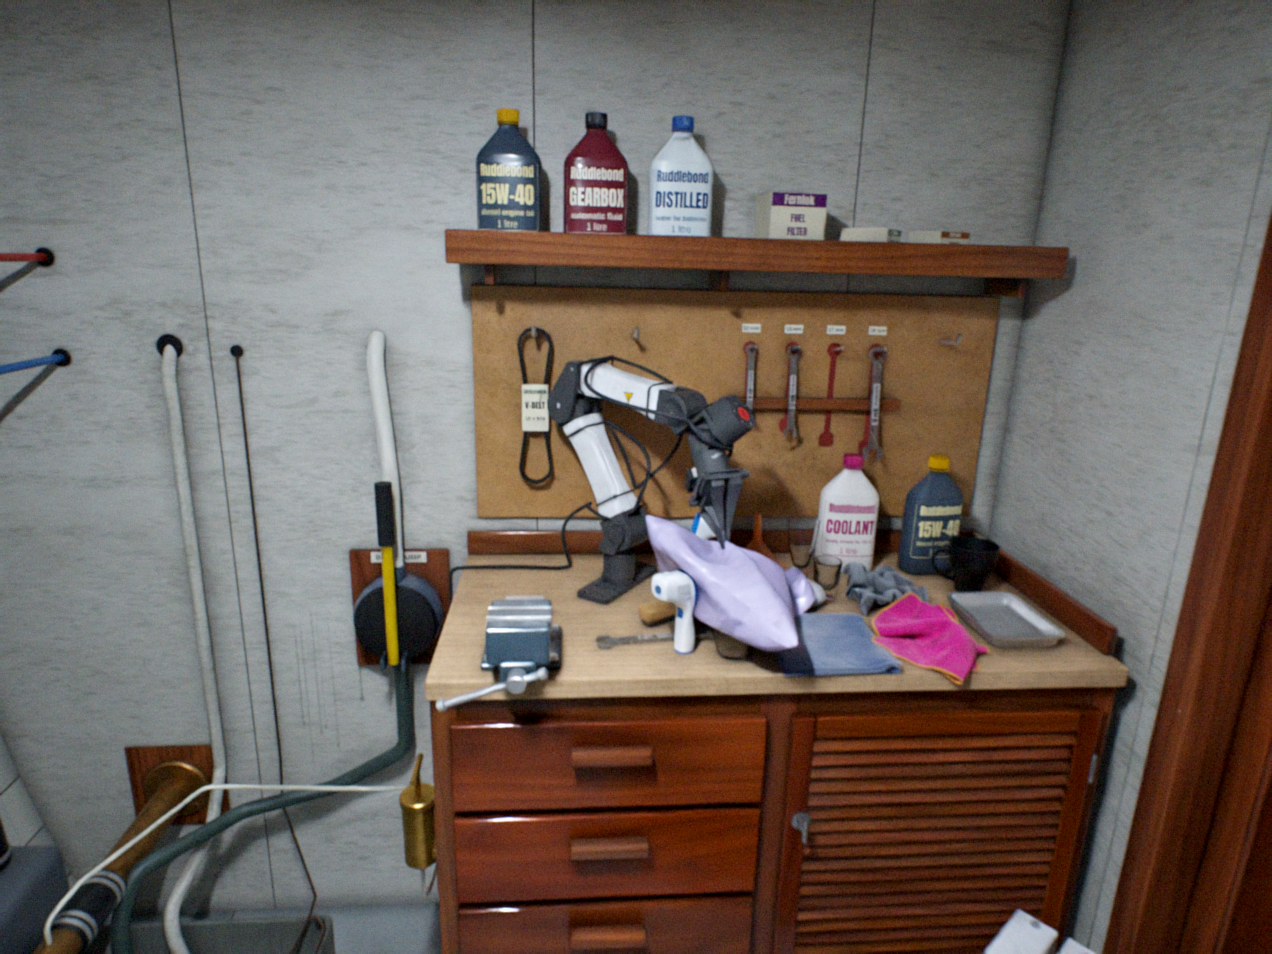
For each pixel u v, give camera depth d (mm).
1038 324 1596
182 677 1713
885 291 1613
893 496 1720
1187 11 1213
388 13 1408
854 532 1603
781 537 1720
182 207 1465
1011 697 1294
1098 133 1417
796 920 1359
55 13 1367
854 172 1546
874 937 1382
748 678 1221
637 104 1481
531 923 1311
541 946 1326
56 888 1554
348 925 1850
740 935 1354
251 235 1487
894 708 1281
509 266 1540
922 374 1651
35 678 1687
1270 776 1161
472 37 1429
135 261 1483
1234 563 1130
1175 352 1235
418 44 1425
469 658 1248
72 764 1747
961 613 1430
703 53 1467
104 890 1452
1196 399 1193
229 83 1417
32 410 1540
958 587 1547
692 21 1451
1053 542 1544
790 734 1268
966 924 1400
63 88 1398
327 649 1724
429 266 1528
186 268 1493
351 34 1412
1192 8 1203
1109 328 1386
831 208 1560
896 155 1543
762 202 1464
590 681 1200
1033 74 1524
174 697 1724
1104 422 1398
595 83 1466
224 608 1679
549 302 1550
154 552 1635
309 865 1866
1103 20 1405
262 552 1654
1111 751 1377
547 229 1528
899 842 1340
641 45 1455
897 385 1653
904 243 1404
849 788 1294
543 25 1433
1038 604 1495
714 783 1267
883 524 1752
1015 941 812
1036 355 1603
